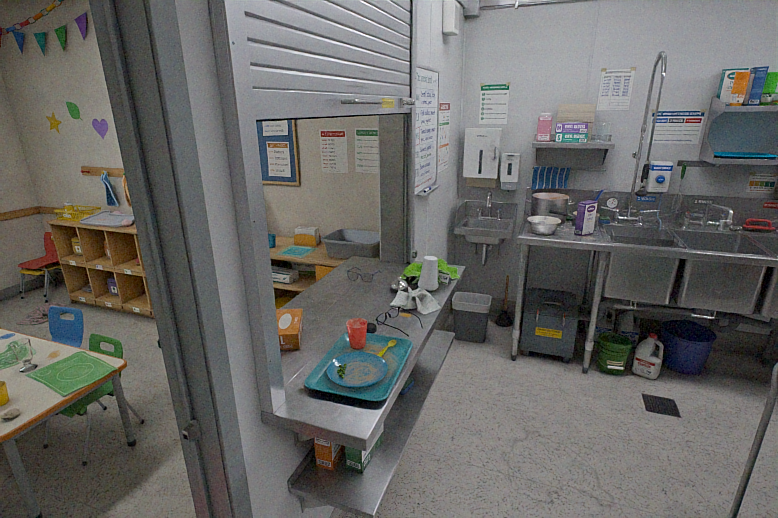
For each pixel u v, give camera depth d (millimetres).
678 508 1916
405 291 1933
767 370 2898
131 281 3833
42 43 3609
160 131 807
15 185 4135
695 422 2433
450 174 3162
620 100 2912
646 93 2851
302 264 3185
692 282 2520
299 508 1473
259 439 1204
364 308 1791
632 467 2136
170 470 2151
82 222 3631
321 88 1260
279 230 3385
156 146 822
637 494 1988
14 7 3635
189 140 847
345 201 3100
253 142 981
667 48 2739
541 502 1953
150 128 814
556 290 3297
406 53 1912
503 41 3051
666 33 2718
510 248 3491
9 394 1941
